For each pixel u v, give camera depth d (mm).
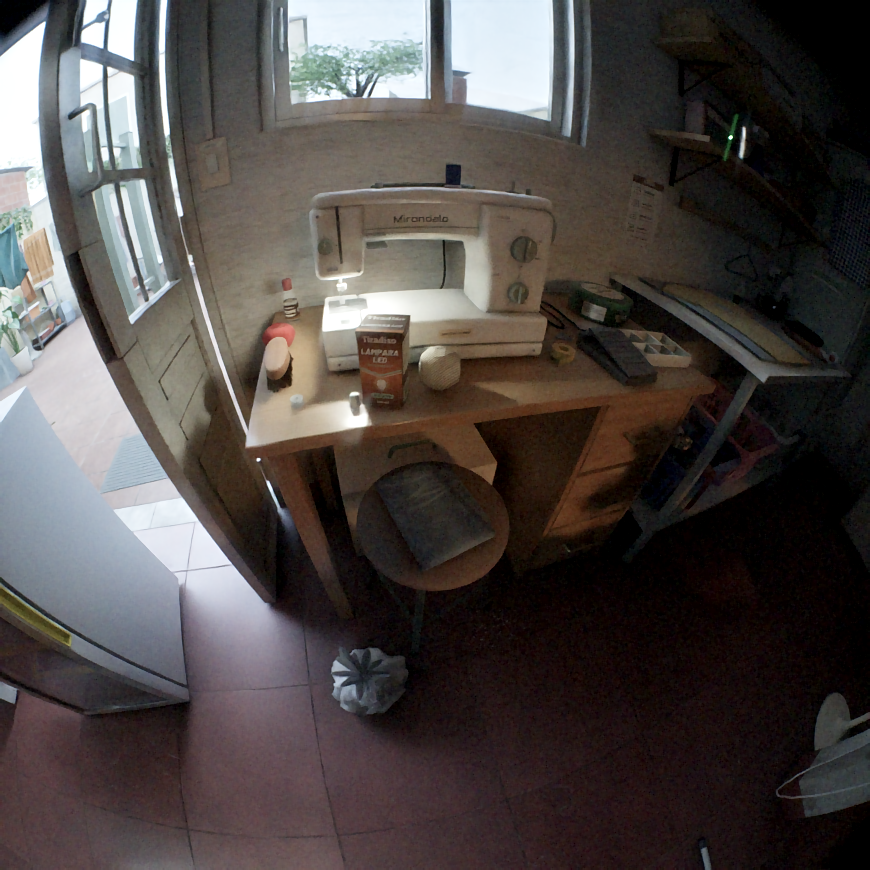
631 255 841
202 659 876
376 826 574
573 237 787
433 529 664
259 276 714
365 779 670
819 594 817
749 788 409
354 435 465
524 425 894
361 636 966
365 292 812
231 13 221
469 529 657
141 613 730
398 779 672
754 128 363
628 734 691
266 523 1140
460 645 942
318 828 559
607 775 616
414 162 599
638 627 927
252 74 365
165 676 706
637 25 255
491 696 830
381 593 1066
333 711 804
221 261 660
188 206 541
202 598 1024
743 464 957
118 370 410
